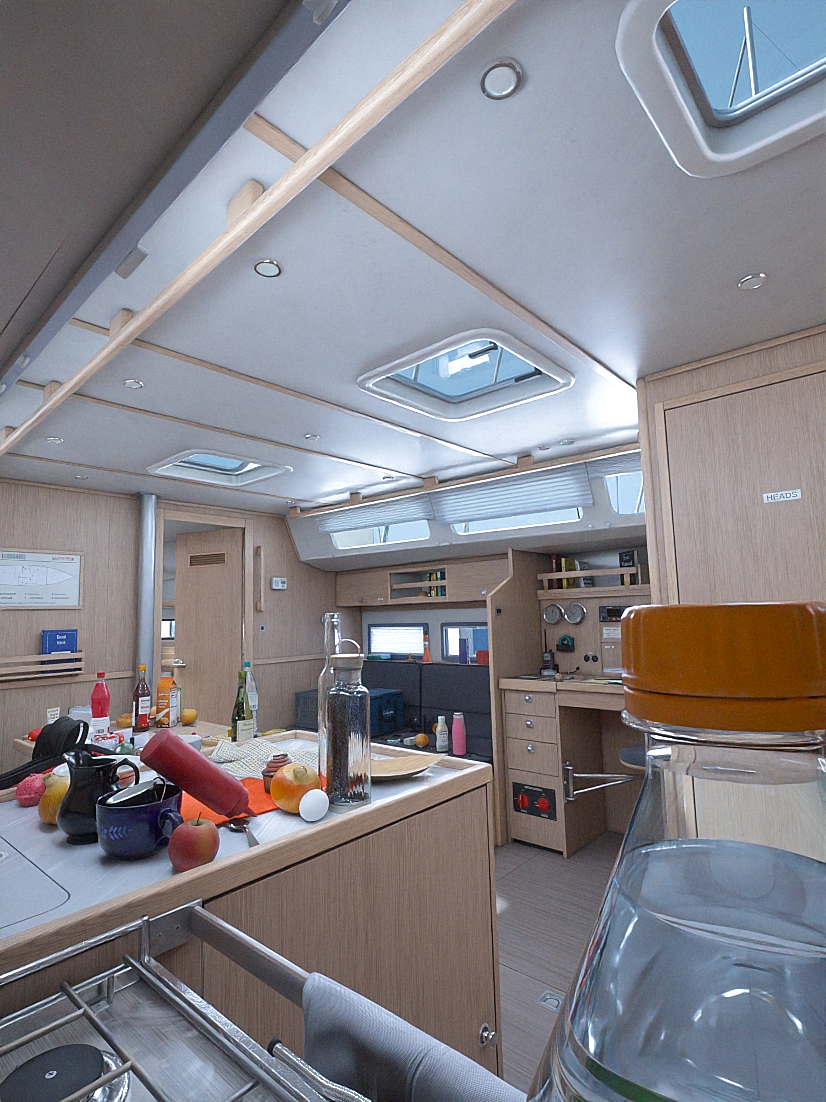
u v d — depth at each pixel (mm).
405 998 907
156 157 474
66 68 383
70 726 1154
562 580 3547
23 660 2917
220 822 893
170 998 505
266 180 1010
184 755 842
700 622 82
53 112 418
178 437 2406
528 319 1504
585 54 798
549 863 2797
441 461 2905
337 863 832
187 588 4150
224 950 612
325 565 4368
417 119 895
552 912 2342
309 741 1471
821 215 1144
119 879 714
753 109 947
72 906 649
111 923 602
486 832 1103
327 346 1636
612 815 3182
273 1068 446
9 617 2946
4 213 526
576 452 2811
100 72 389
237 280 1305
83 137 444
